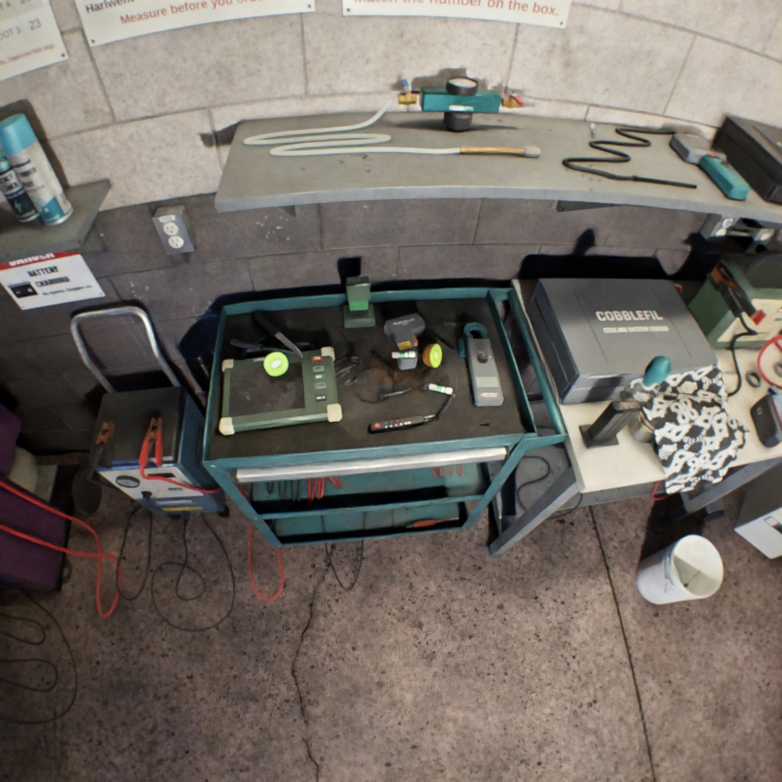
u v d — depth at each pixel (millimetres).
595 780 1222
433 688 1418
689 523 1740
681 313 1007
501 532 1545
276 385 990
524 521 1305
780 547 1544
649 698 1367
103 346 1267
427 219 1030
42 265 956
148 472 1235
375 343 1098
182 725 1306
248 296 1183
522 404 1003
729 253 1179
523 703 1385
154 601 1533
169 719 1312
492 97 688
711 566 1410
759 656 1411
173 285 1106
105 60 602
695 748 1247
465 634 1521
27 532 1270
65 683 1333
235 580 1603
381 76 721
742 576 1600
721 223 1017
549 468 1645
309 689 1406
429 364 1036
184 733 1291
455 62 705
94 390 1458
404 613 1561
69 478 1614
